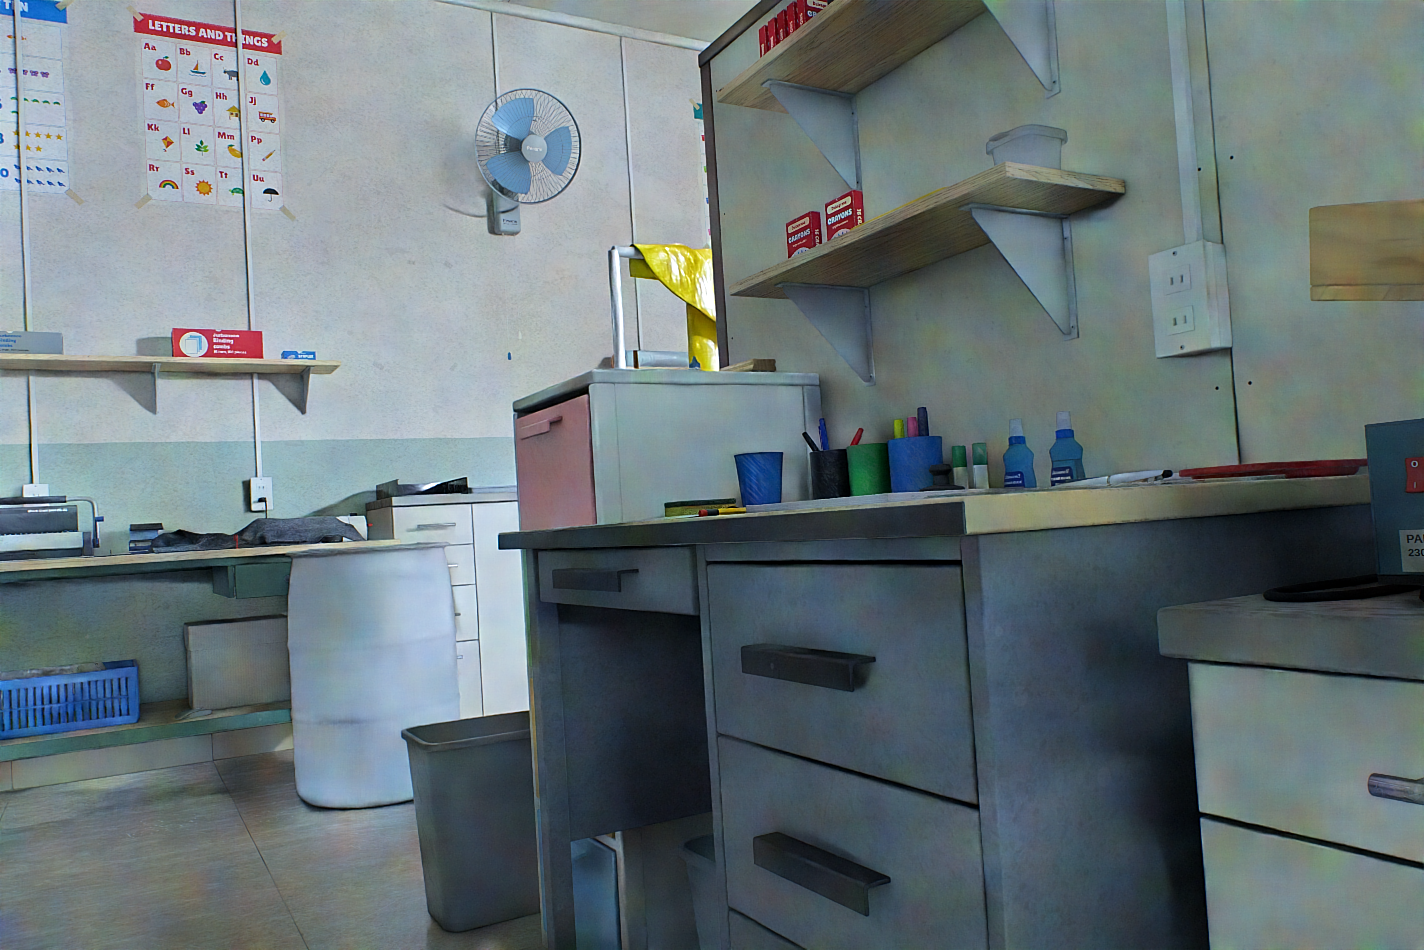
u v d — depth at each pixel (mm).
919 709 775
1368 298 600
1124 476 885
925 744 771
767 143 1984
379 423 4182
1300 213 1110
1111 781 765
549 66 4634
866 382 1739
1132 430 1302
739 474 1659
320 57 4158
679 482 1680
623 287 4744
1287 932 644
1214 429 1205
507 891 2037
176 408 3833
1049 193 1274
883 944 822
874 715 821
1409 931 583
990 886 718
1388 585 687
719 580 1024
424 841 2075
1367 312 1055
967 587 727
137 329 3787
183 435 3838
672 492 1672
